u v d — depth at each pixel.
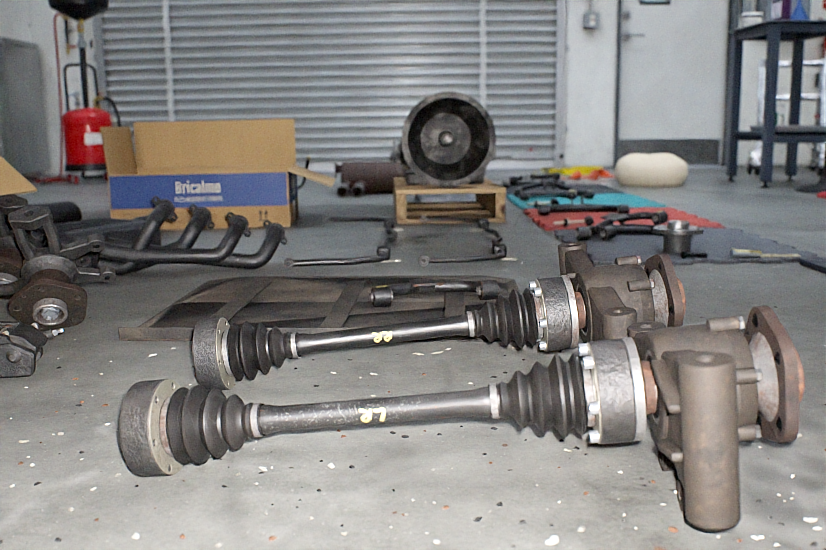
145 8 5.720
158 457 0.778
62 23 5.779
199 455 0.791
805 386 1.063
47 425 0.961
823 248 2.201
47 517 0.731
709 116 6.014
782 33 4.485
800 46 4.493
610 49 5.833
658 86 5.971
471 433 0.925
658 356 0.716
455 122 2.957
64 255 1.403
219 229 2.778
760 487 0.772
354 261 1.962
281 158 3.127
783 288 1.685
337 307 1.532
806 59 5.848
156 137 3.085
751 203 3.410
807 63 5.123
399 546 0.678
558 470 0.823
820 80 5.234
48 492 0.782
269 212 2.811
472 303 1.572
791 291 1.655
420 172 2.855
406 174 3.036
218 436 0.786
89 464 0.849
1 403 1.040
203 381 1.041
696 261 1.994
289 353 1.062
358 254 2.203
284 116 5.859
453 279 1.814
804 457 0.838
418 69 5.814
